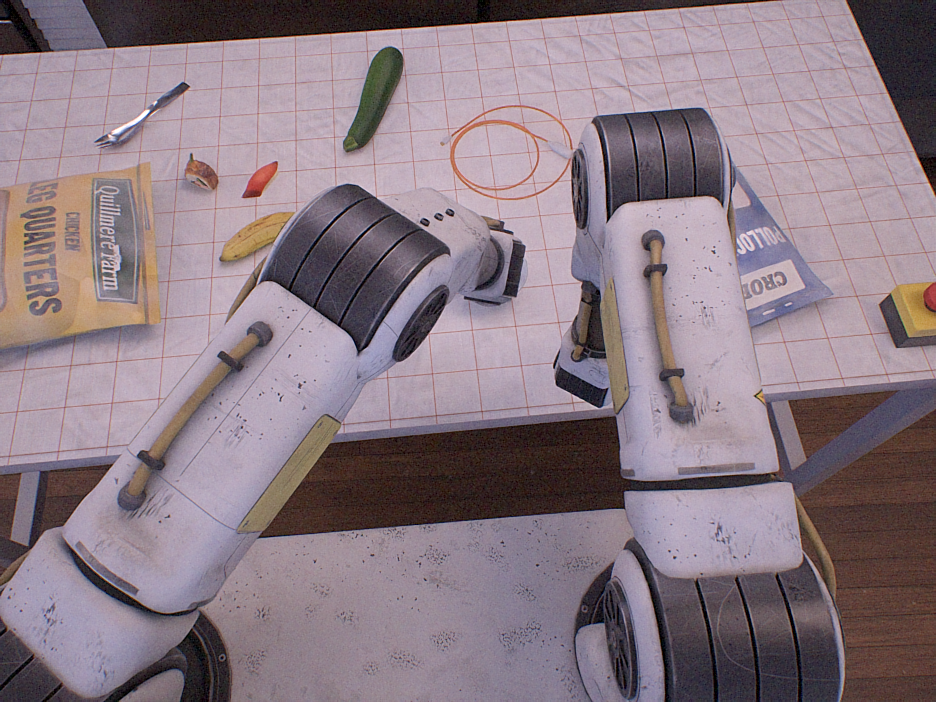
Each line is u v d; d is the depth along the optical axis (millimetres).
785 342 1023
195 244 1094
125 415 978
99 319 976
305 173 1150
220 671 507
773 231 1040
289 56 1257
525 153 1167
